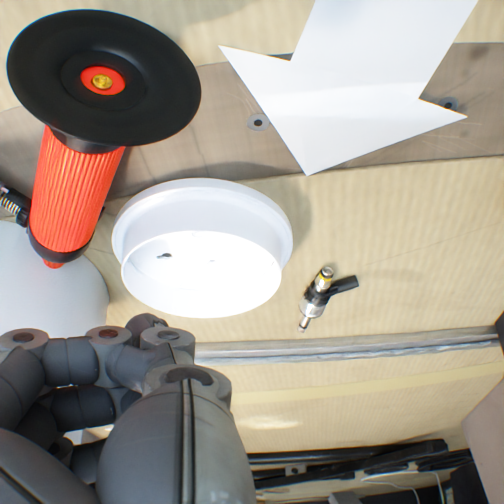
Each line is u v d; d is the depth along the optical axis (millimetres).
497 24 176
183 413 83
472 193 272
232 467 75
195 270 324
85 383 138
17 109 217
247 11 178
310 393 572
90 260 325
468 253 326
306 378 526
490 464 657
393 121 227
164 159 252
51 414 137
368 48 191
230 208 263
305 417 667
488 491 674
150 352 134
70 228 221
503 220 294
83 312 302
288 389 556
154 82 170
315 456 859
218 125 234
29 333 135
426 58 194
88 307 310
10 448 75
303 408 627
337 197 276
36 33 152
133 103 163
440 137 239
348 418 685
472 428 719
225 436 83
